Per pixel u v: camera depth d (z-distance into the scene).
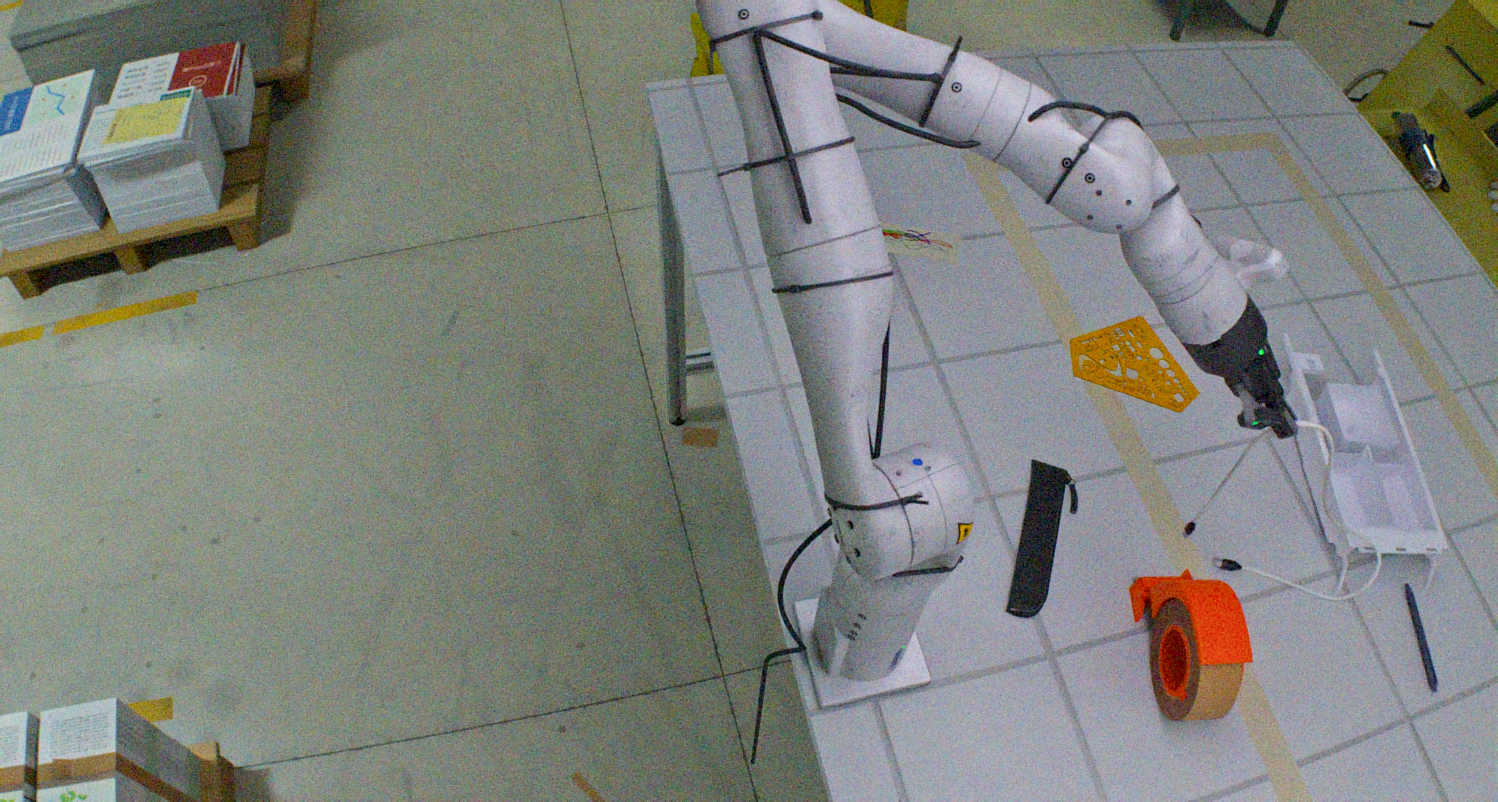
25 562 2.000
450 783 1.820
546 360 2.416
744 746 1.904
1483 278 1.477
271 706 1.874
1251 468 1.231
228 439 2.233
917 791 0.983
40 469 2.144
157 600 1.982
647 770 1.865
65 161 2.270
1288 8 3.631
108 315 2.430
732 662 2.004
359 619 2.002
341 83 3.016
